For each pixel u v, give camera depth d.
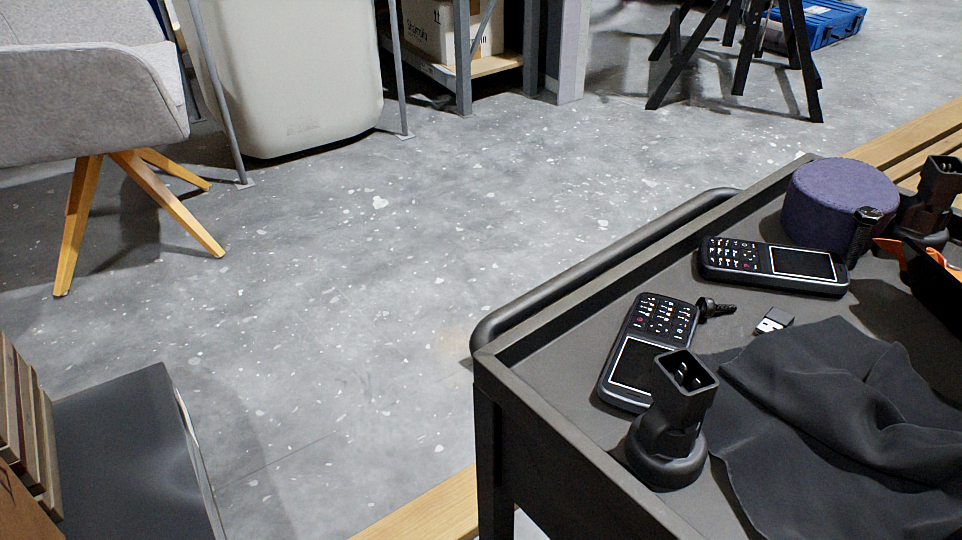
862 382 0.424
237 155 2.119
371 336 1.607
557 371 0.479
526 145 2.378
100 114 1.480
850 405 0.413
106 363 1.552
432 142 2.412
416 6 2.682
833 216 0.555
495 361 0.456
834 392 0.421
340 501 1.250
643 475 0.403
